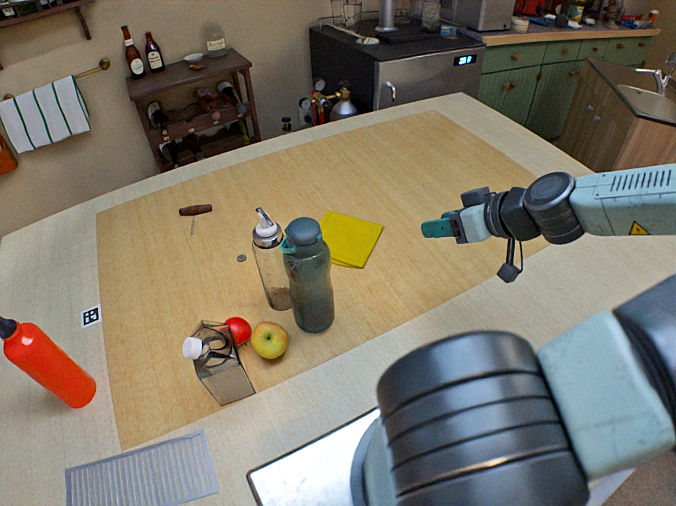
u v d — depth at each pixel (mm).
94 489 522
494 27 1608
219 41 1483
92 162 1634
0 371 665
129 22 1326
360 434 362
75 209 1045
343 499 319
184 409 629
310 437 598
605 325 188
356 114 1576
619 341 178
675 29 2701
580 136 1907
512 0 1539
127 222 986
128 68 1452
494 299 781
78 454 561
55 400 629
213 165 1164
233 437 598
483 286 806
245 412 629
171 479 545
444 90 1616
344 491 324
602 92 1634
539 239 901
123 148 1679
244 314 770
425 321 750
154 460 565
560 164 1142
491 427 175
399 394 216
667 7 2681
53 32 1187
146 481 540
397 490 197
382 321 751
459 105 1434
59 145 1491
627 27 2131
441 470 174
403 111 1391
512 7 1569
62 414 611
